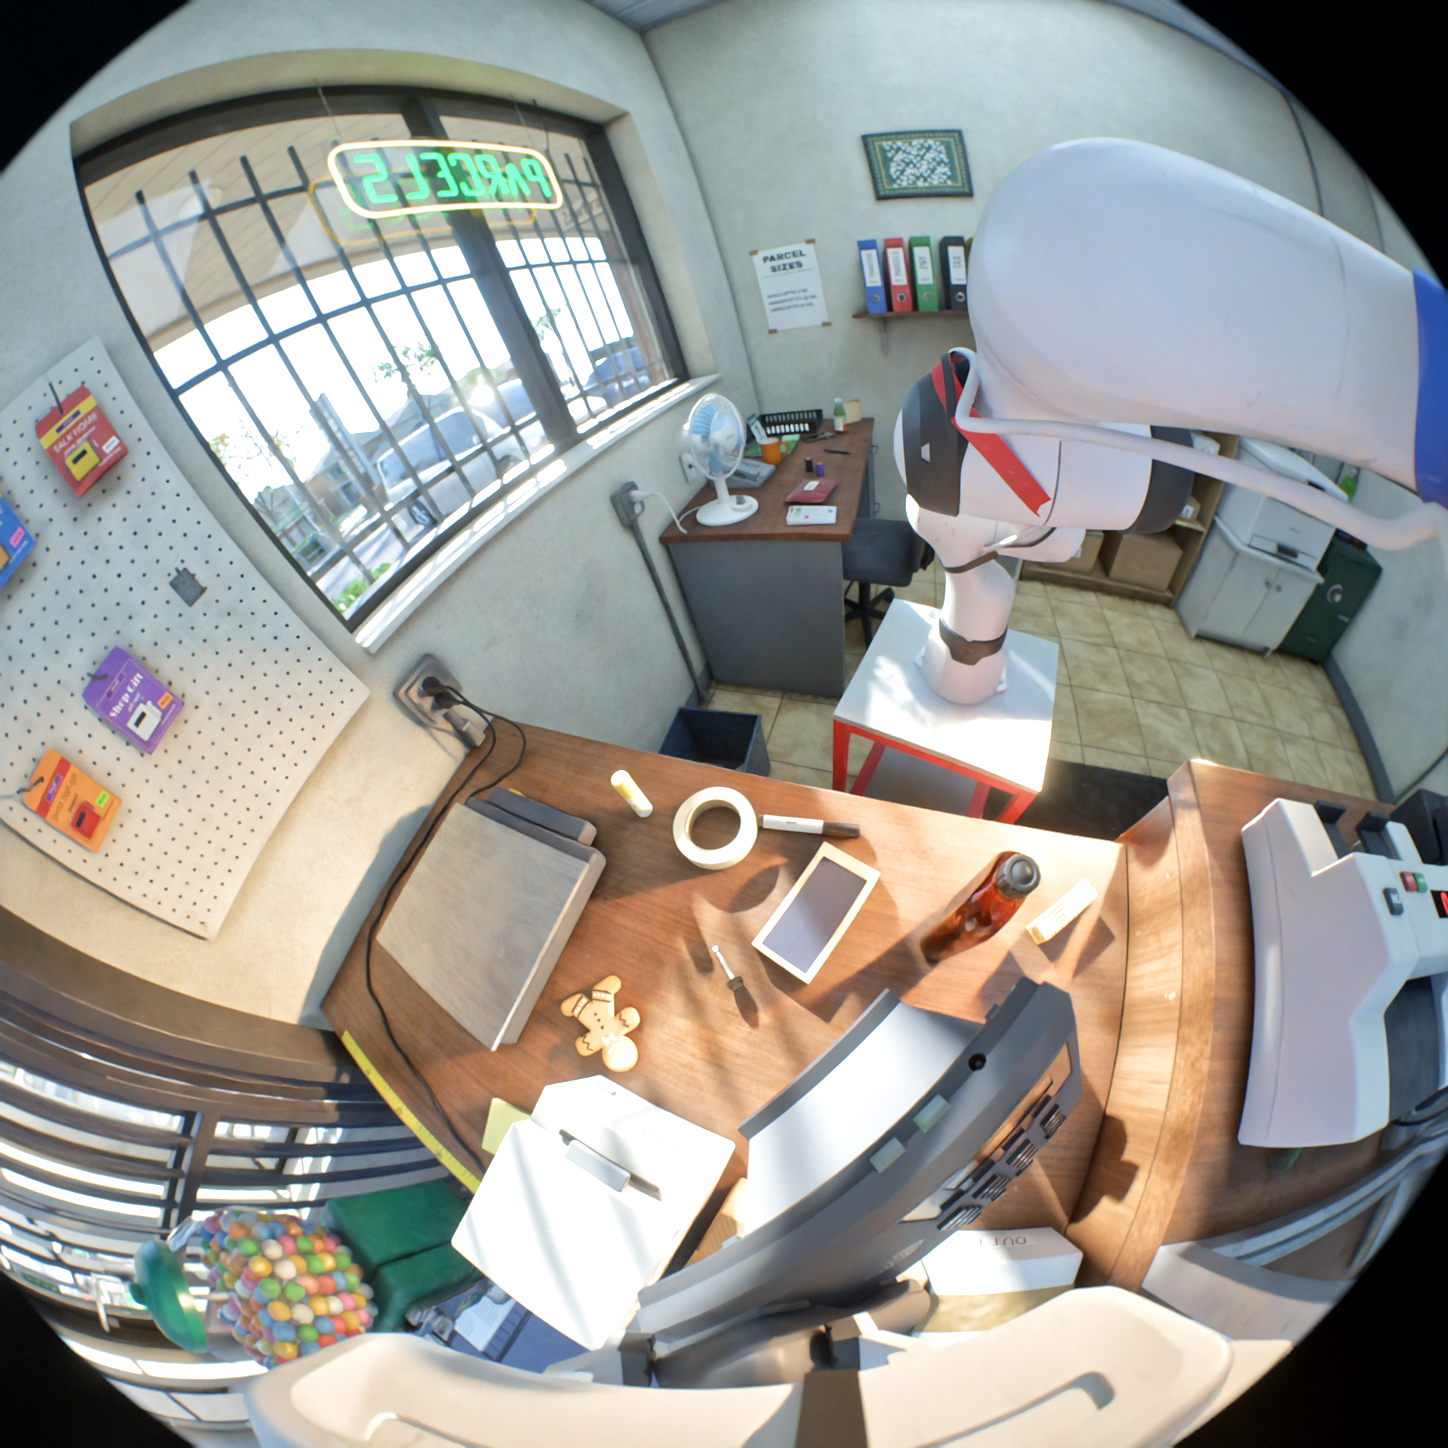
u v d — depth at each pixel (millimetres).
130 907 255
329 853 571
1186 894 226
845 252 1104
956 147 491
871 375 1554
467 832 612
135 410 167
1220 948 160
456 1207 327
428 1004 499
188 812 342
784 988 418
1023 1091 74
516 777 742
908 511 506
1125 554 1311
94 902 204
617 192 846
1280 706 782
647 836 594
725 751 1540
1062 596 1581
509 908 509
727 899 505
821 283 1267
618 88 449
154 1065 185
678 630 1511
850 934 434
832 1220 71
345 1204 220
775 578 1288
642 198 878
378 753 649
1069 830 1013
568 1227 193
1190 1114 100
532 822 614
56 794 160
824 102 509
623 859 581
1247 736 830
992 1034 94
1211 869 201
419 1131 368
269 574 429
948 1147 73
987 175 544
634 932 509
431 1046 455
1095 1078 227
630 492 1095
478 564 774
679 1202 216
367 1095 501
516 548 851
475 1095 400
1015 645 697
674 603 1498
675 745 1409
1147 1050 192
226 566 355
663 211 915
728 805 578
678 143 792
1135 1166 117
